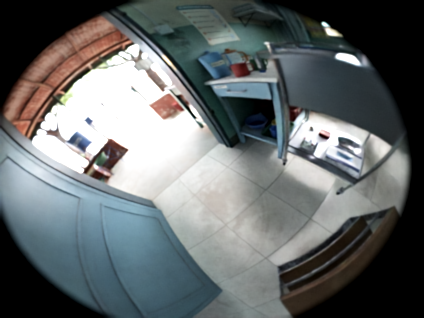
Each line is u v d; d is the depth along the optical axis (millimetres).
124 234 499
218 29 351
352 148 378
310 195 598
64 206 314
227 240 682
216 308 257
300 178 701
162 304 154
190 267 540
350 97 127
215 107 802
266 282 345
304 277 157
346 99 145
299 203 611
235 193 885
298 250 418
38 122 980
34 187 199
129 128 3979
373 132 115
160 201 1167
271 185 788
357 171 282
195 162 1275
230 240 674
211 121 910
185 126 1868
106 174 2126
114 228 483
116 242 404
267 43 159
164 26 227
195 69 548
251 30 400
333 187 522
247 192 846
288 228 552
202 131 1565
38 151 325
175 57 439
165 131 2105
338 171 395
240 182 921
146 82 7126
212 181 1044
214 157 1199
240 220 740
